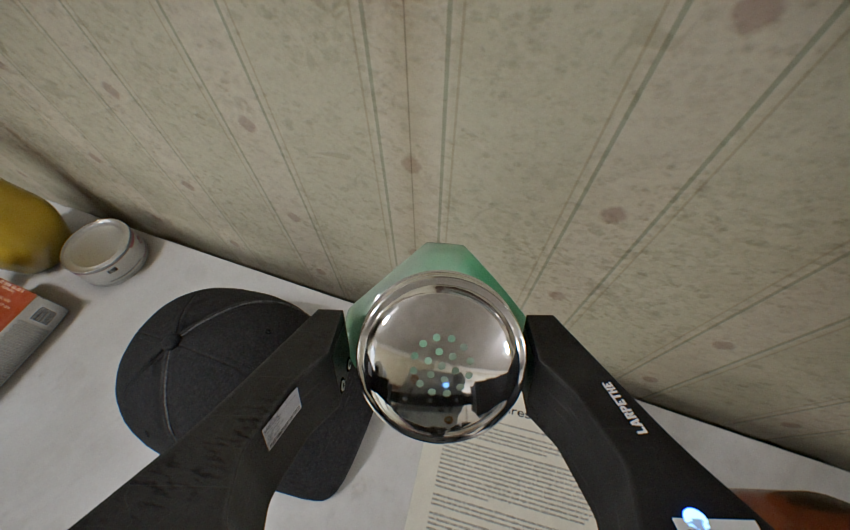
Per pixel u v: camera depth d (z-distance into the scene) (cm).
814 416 32.9
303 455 34.6
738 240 20.3
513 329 10.7
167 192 42.5
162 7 21.0
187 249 51.4
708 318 26.8
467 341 10.4
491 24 15.7
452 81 18.5
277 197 34.4
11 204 43.7
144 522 7.2
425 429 10.7
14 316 41.5
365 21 17.5
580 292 29.8
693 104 15.5
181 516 7.3
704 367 32.6
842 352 24.8
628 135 17.6
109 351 44.2
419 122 21.3
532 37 15.5
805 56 12.9
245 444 8.5
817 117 14.3
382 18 17.1
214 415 9.2
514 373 10.6
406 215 29.5
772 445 41.3
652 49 14.4
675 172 18.3
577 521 34.5
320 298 47.0
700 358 31.6
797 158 15.8
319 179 29.6
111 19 23.2
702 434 37.9
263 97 24.1
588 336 35.4
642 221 21.5
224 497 7.6
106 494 36.6
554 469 36.7
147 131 32.9
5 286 43.5
